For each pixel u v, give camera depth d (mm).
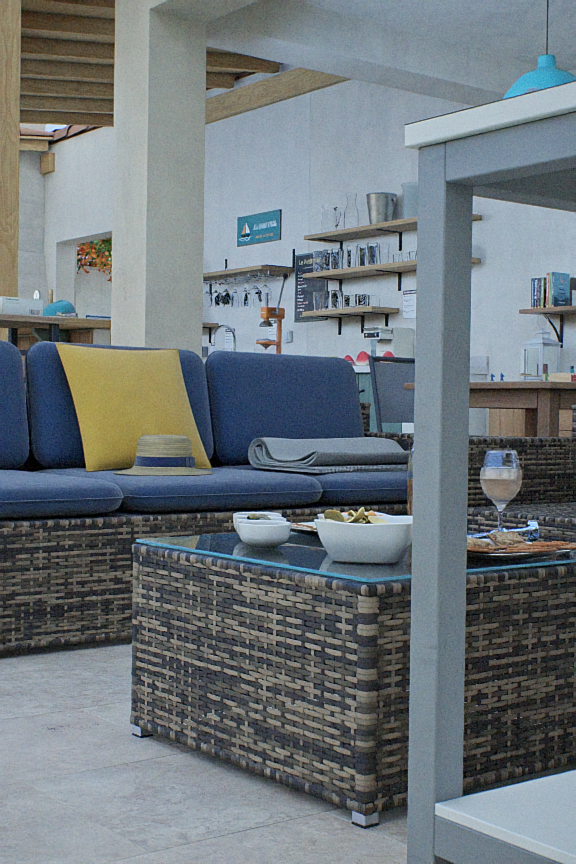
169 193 5510
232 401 4244
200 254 5615
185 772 2157
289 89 8983
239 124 9581
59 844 1793
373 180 8346
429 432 1266
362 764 1875
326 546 2066
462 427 1271
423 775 1272
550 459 4045
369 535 2031
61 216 11915
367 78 6502
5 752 2266
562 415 6533
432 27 6277
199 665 2214
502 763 2060
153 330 5476
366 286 8400
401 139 8129
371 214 8056
